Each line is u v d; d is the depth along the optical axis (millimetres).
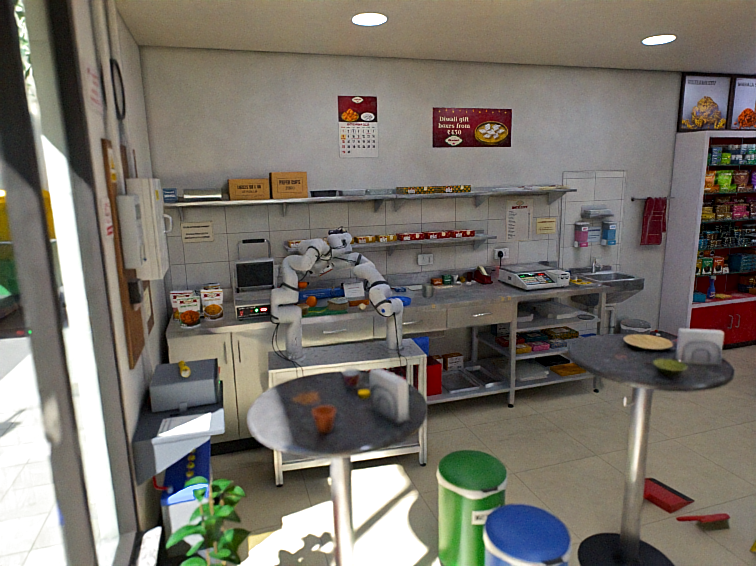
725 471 2943
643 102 4423
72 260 1822
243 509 2705
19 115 1179
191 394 2289
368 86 3687
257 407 1677
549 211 4332
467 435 3420
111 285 1901
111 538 2035
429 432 3472
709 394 3956
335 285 3866
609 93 4304
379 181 3841
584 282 3937
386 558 2334
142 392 2354
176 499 2128
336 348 3072
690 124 4603
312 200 3455
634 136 4460
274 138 3557
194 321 3036
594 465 3035
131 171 2358
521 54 3706
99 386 1880
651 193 4629
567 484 2856
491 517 1880
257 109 3489
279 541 2460
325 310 3342
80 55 1723
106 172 1940
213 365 2472
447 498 2160
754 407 3723
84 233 1773
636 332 4556
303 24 2864
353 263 3099
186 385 2275
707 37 3353
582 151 4328
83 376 1904
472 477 2121
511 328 3697
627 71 4317
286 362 2857
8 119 1174
